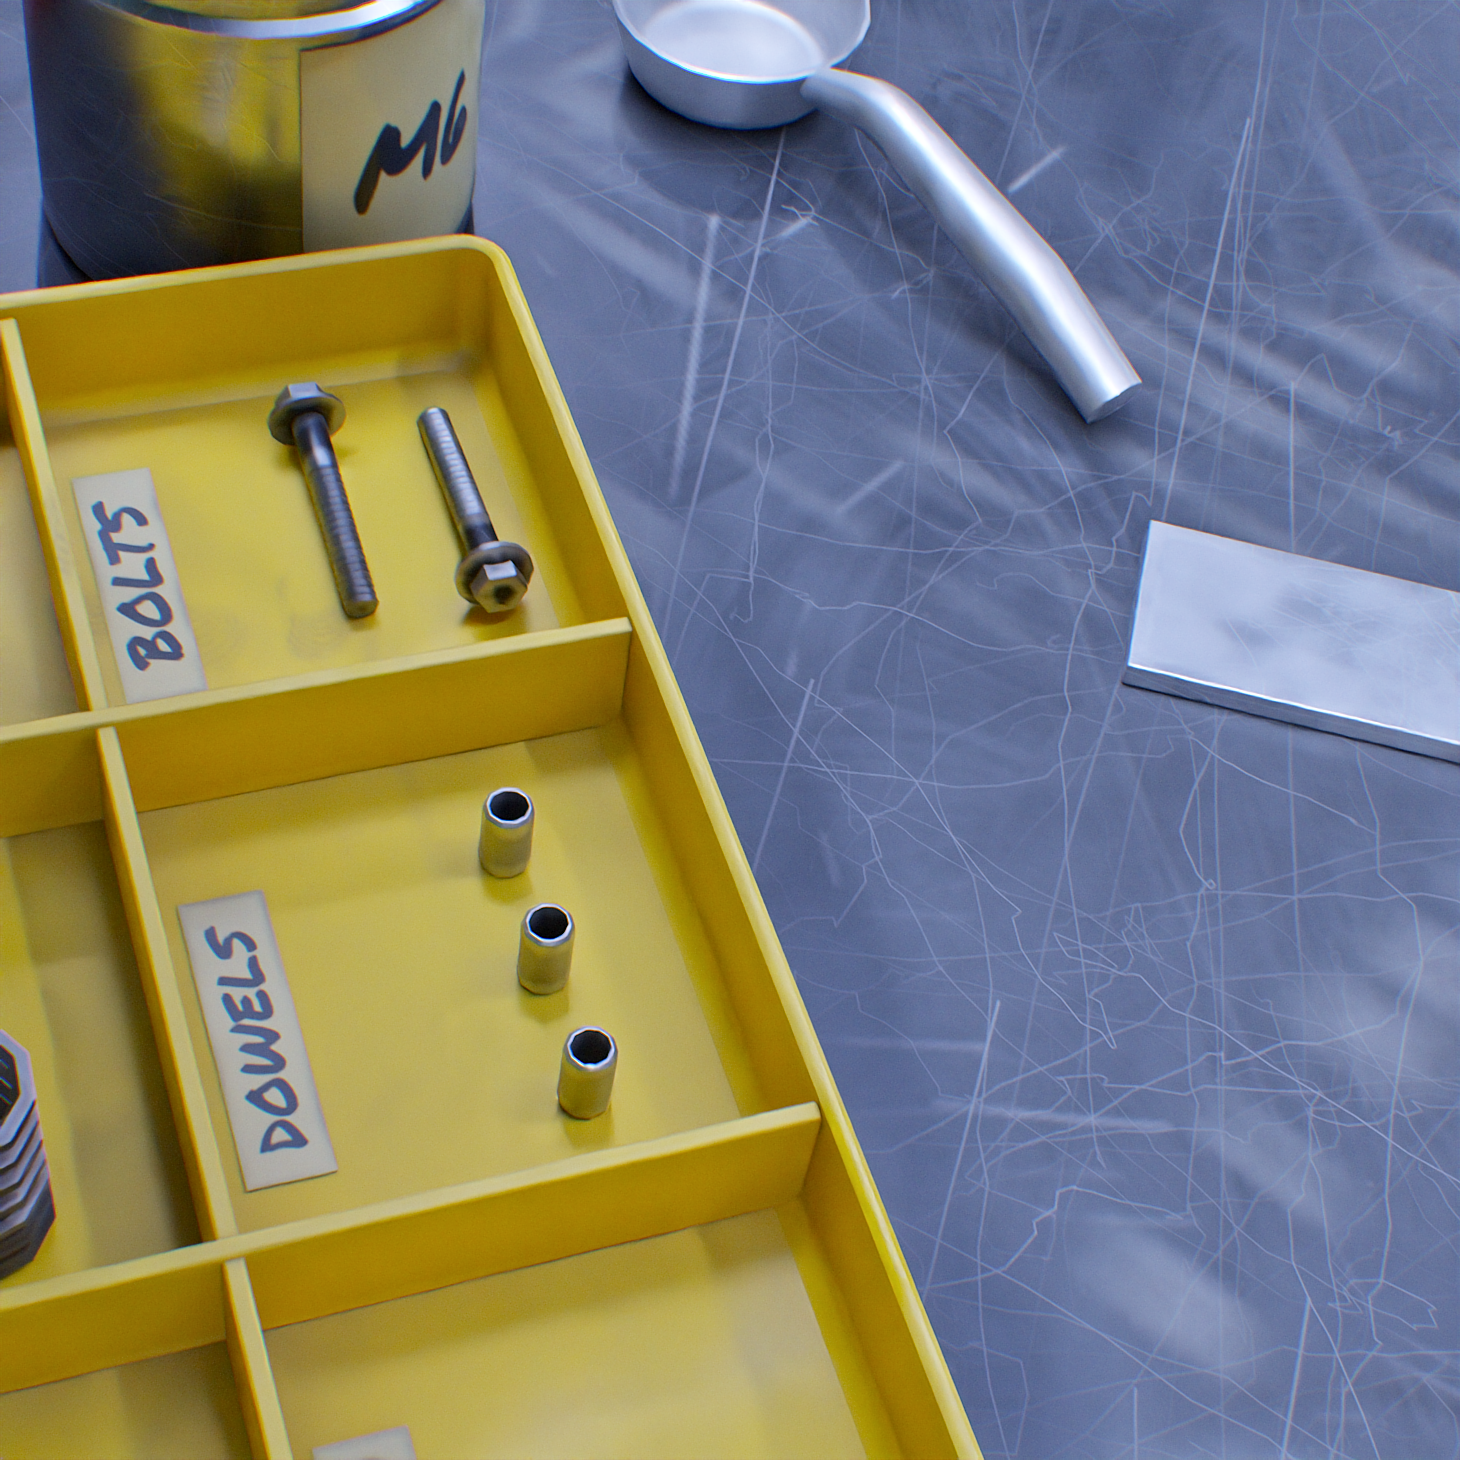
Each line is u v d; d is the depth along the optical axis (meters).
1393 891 0.454
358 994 0.414
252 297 0.473
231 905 0.420
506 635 0.460
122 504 0.467
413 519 0.473
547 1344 0.383
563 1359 0.381
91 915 0.417
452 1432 0.373
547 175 0.537
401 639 0.457
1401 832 0.462
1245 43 0.590
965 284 0.532
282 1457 0.344
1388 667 0.477
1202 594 0.482
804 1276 0.393
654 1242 0.394
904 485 0.497
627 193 0.537
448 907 0.425
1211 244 0.548
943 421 0.509
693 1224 0.395
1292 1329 0.402
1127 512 0.500
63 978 0.409
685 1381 0.382
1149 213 0.552
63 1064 0.401
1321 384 0.527
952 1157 0.413
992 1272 0.402
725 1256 0.394
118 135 0.469
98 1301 0.357
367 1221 0.364
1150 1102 0.423
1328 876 0.454
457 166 0.500
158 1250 0.384
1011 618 0.481
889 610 0.479
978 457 0.504
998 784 0.458
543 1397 0.378
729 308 0.520
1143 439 0.512
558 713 0.443
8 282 0.502
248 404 0.485
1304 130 0.574
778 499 0.492
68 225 0.498
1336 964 0.443
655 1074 0.411
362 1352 0.379
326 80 0.458
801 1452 0.377
